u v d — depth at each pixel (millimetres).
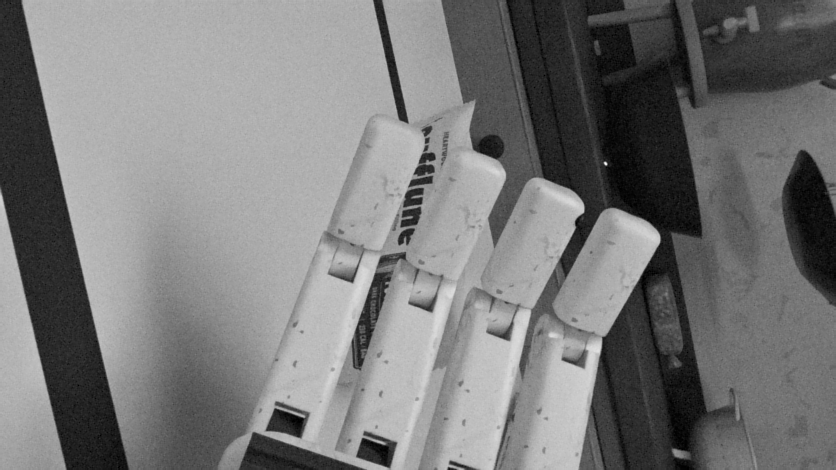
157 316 187
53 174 163
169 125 207
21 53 161
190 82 221
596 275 149
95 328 166
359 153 141
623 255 147
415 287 151
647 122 765
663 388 1218
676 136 739
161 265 192
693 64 996
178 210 204
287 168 270
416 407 141
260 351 229
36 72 164
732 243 1249
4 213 149
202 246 211
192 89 222
